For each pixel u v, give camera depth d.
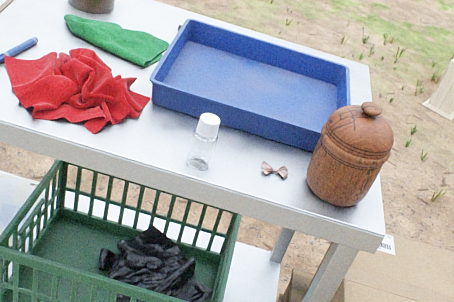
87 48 0.987
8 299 1.309
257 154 0.911
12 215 1.530
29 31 1.047
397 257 1.414
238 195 0.828
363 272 1.338
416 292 1.329
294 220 0.838
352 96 1.166
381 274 1.349
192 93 0.917
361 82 1.232
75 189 1.492
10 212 1.537
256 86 1.090
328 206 0.847
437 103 3.185
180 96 0.929
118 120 0.877
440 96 3.160
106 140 0.841
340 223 0.829
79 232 1.528
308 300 0.985
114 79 0.895
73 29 1.070
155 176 0.833
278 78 1.141
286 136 0.942
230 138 0.928
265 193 0.834
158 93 0.934
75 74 0.903
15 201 1.575
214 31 1.160
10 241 1.454
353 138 0.777
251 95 1.056
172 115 0.940
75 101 0.876
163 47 1.125
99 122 0.856
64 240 1.493
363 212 0.857
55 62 0.939
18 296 1.230
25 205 1.255
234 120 0.941
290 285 1.665
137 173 0.835
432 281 1.374
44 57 0.969
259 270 1.598
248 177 0.855
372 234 0.829
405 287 1.333
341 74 1.164
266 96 1.068
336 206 0.852
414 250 1.453
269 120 0.927
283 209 0.829
